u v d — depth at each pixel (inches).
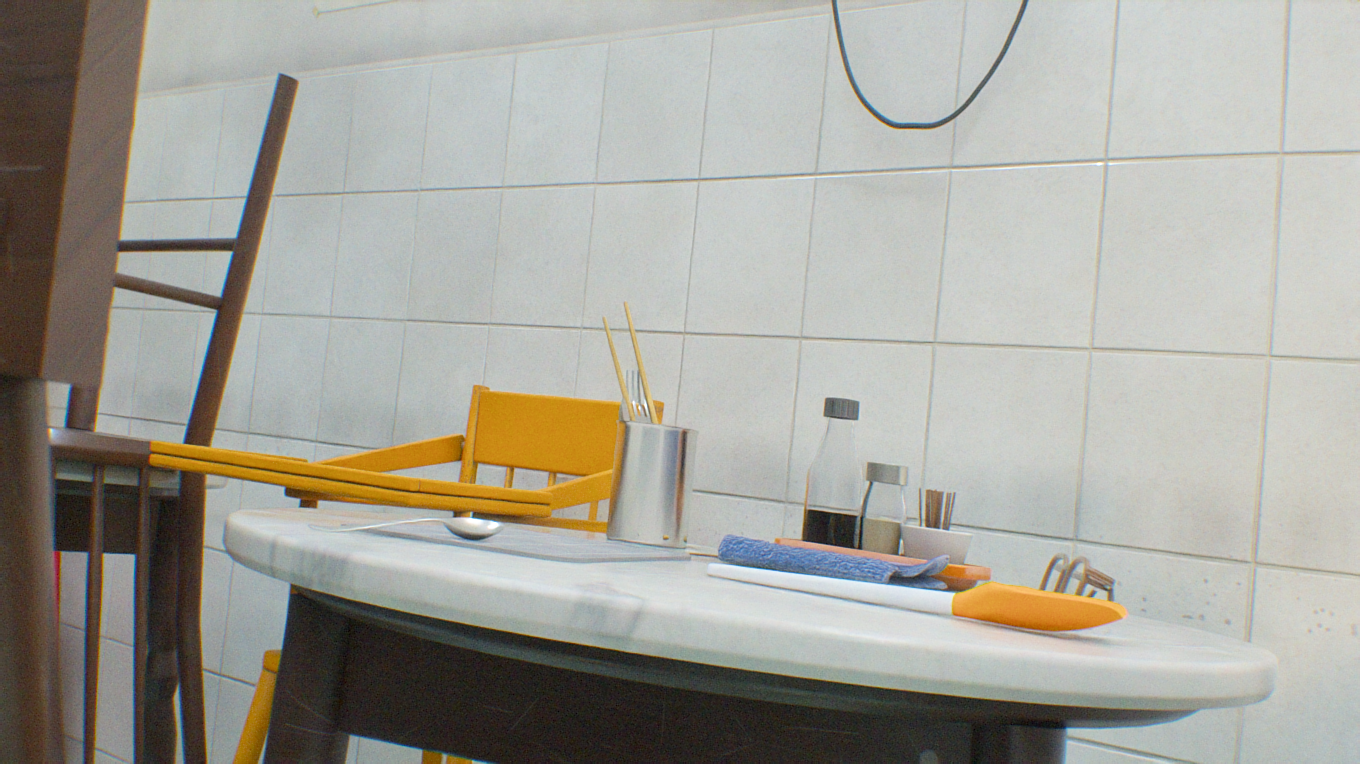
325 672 31.37
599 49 78.85
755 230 70.86
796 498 67.63
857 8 68.77
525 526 48.93
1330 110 54.38
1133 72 59.60
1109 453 58.48
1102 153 60.06
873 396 65.62
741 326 70.75
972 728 26.93
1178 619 56.03
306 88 95.09
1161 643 30.78
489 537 33.68
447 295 84.42
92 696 56.86
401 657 31.26
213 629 95.06
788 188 69.89
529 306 80.11
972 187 63.66
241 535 30.06
